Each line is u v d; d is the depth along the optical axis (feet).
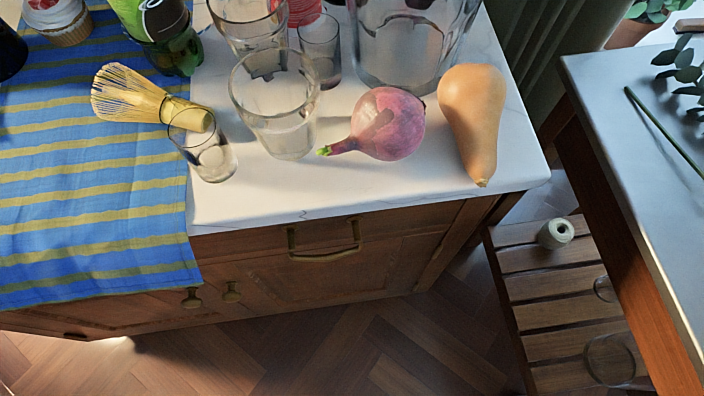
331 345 3.571
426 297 3.736
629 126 1.704
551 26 2.356
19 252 1.236
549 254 3.221
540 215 4.064
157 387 3.447
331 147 1.210
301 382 3.449
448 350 3.541
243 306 2.894
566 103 2.008
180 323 3.140
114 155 1.362
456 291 3.756
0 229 1.245
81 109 1.445
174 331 3.638
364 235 1.840
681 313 1.387
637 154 1.646
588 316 3.016
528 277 3.146
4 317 2.236
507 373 3.457
